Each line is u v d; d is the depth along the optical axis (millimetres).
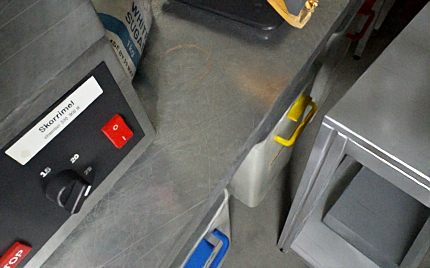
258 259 1086
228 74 430
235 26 485
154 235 315
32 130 214
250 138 372
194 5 509
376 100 401
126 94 281
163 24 502
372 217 893
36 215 254
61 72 217
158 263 301
